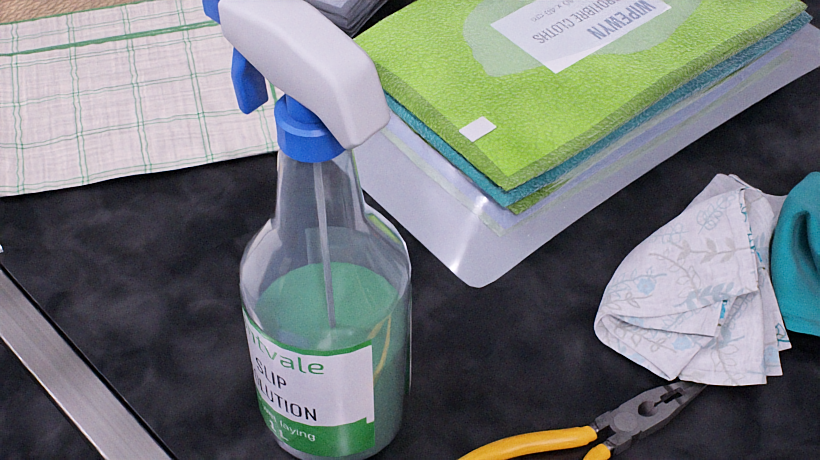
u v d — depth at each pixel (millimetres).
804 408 698
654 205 809
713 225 723
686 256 727
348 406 622
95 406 697
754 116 870
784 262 721
